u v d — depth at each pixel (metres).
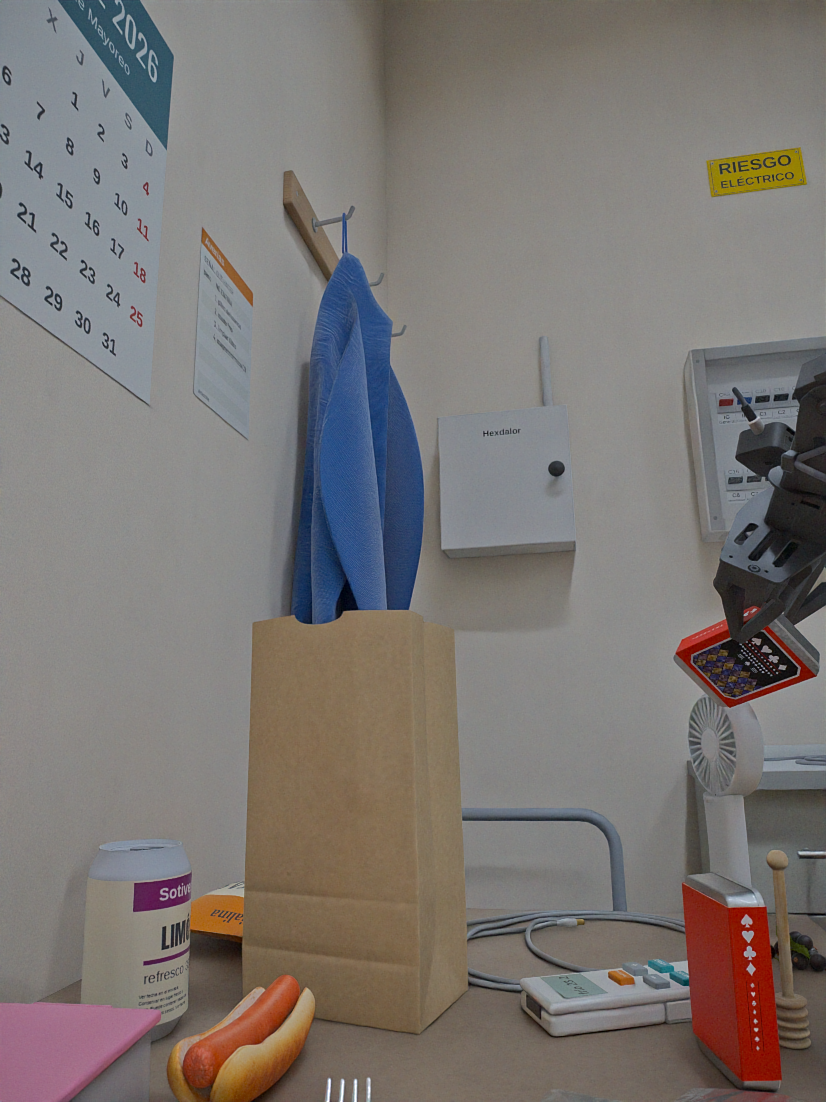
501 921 0.744
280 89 1.185
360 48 1.756
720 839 0.691
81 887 0.597
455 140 1.937
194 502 0.827
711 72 1.822
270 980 0.521
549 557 1.664
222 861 0.836
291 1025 0.419
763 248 1.703
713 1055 0.419
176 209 0.825
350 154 1.601
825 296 1.651
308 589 1.078
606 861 1.513
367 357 1.181
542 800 1.564
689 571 1.594
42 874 0.555
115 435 0.687
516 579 1.670
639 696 1.565
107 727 0.647
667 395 1.682
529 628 1.642
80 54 0.661
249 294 1.012
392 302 1.878
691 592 1.585
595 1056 0.436
